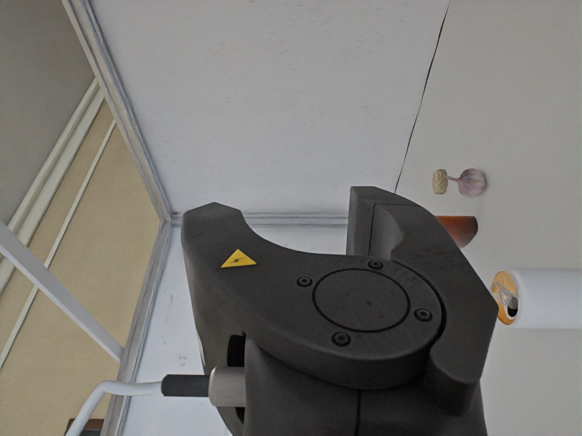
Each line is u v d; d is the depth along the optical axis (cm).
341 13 93.2
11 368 191.6
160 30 97.9
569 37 50.3
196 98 113.2
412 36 98.0
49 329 203.8
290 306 10.5
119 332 201.8
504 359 66.1
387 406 9.2
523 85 60.6
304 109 114.6
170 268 143.6
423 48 99.9
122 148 291.6
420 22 95.2
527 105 59.5
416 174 116.0
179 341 126.7
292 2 91.7
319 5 91.9
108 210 253.9
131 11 94.2
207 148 128.2
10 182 240.3
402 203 16.3
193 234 14.5
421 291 11.0
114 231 243.0
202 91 111.5
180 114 117.3
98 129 306.4
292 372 10.0
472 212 78.4
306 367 9.8
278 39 99.5
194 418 112.5
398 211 15.4
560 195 52.0
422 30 96.9
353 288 11.1
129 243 237.0
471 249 78.8
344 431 8.5
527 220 59.5
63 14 293.8
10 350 197.2
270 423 9.3
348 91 110.3
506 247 65.5
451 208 89.2
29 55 256.9
